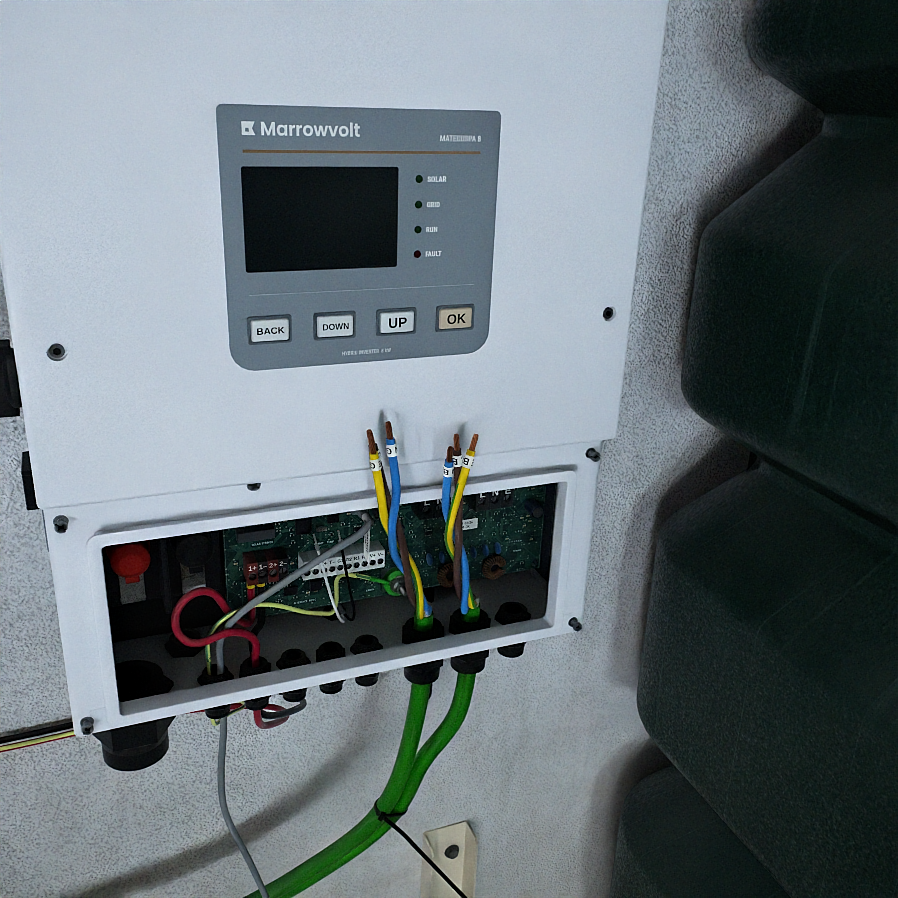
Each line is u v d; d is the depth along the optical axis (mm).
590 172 642
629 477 1051
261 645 779
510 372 677
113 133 522
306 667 722
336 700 1011
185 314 574
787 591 830
